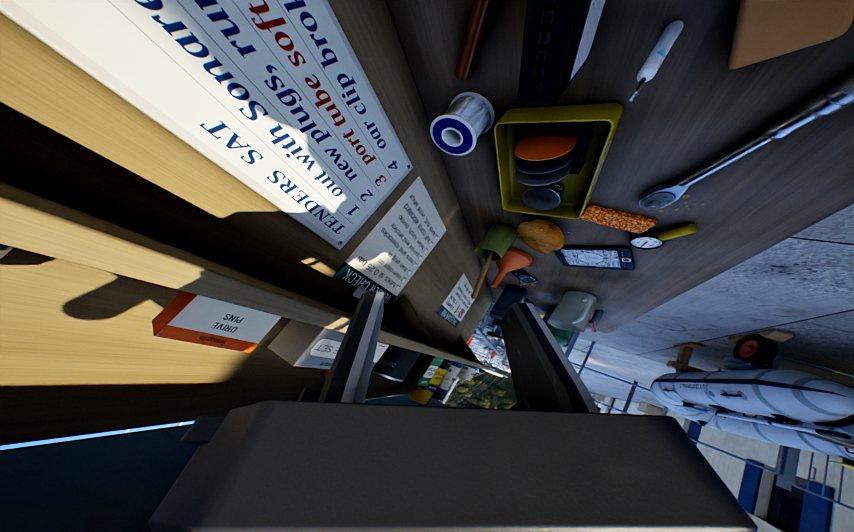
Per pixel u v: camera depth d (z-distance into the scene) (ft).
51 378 0.724
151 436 1.199
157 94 0.646
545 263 2.610
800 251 4.058
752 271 4.855
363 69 1.062
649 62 0.715
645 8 0.775
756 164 1.051
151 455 1.100
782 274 4.641
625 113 1.061
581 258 2.213
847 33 0.682
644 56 0.876
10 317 0.627
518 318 0.351
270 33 0.767
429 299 2.547
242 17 0.708
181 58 0.653
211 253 0.906
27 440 0.738
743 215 1.285
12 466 0.847
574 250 2.137
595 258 2.129
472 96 1.230
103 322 0.761
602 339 13.533
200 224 0.847
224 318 0.710
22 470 0.848
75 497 0.833
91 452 1.005
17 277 0.611
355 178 1.223
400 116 1.315
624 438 0.181
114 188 0.672
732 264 1.627
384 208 1.503
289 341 0.996
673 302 7.076
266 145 0.879
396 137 1.319
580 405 0.234
